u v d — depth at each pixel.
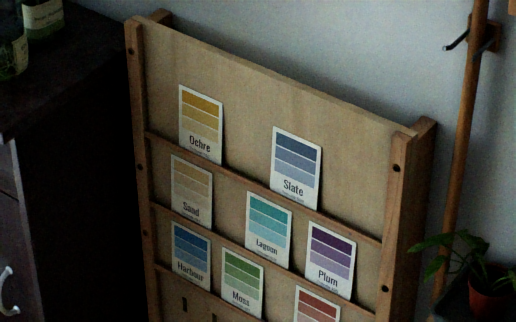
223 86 2.157
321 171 2.111
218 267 2.458
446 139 2.009
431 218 2.128
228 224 2.361
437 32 1.902
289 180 2.166
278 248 2.288
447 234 1.912
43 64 2.244
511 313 2.000
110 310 2.619
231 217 2.343
